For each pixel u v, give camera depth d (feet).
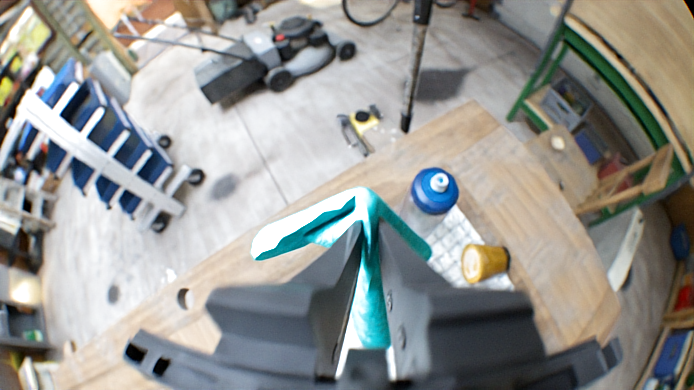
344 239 0.333
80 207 5.297
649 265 2.621
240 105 5.464
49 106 1.406
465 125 1.766
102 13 7.813
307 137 4.832
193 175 4.517
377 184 1.666
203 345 1.390
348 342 1.347
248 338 0.191
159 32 9.358
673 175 1.103
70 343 1.540
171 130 5.579
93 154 2.293
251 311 0.165
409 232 0.683
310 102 5.184
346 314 0.307
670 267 2.249
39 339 3.296
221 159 4.924
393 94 5.024
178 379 0.181
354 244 0.318
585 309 1.116
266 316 0.165
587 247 1.275
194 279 1.568
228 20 7.791
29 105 1.043
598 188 2.165
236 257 1.594
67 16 3.130
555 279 1.258
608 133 4.094
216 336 1.409
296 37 4.745
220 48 6.826
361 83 5.243
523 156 1.615
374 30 6.097
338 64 5.592
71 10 3.191
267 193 4.486
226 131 5.205
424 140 1.751
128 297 4.036
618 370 2.037
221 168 4.837
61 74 1.984
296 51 5.208
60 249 4.873
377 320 0.558
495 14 6.075
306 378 0.169
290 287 0.193
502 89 4.860
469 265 1.316
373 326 0.582
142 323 1.473
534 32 5.204
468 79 5.043
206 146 5.133
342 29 6.263
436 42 5.681
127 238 4.568
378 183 1.668
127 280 4.184
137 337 0.207
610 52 1.432
